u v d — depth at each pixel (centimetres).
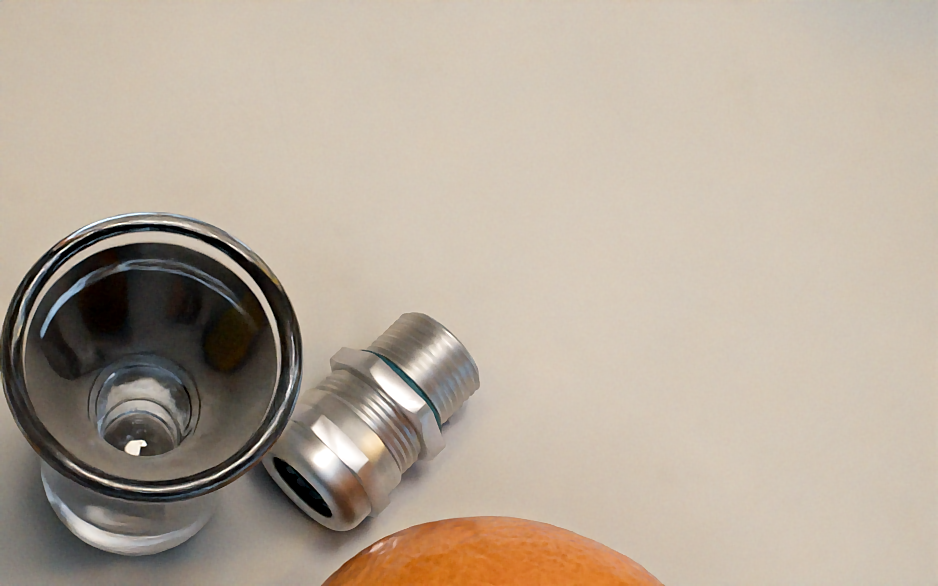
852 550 39.9
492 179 40.9
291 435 36.2
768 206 41.9
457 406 37.8
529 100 41.6
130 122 39.8
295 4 41.3
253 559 37.6
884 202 42.5
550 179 41.2
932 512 40.5
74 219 39.0
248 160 40.1
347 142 40.6
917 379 41.3
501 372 39.7
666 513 39.4
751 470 40.0
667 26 42.8
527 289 40.3
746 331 40.9
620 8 42.7
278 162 40.2
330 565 37.9
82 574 36.9
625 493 39.4
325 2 41.4
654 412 40.0
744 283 41.3
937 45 43.9
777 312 41.2
